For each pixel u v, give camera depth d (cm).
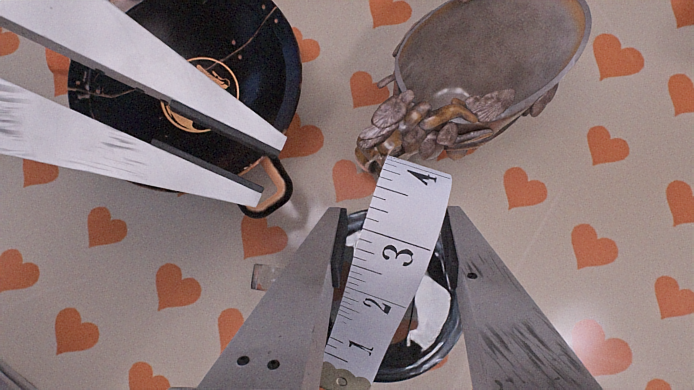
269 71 34.5
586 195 37.2
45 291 37.0
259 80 35.1
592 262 36.4
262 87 34.9
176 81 12.6
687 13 39.3
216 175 13.0
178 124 35.7
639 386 34.9
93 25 11.9
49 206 38.0
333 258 13.5
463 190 37.5
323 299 12.0
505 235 36.8
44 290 37.0
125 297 36.8
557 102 38.4
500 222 37.0
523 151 37.8
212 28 35.7
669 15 39.3
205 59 36.4
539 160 37.7
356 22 39.8
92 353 36.2
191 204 37.8
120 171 12.2
